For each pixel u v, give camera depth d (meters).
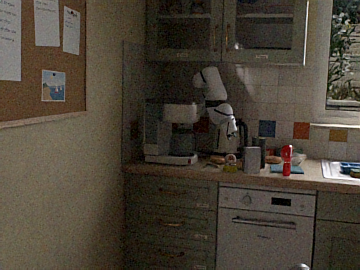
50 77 1.555
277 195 2.073
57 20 1.575
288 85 2.573
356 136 2.508
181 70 2.729
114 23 2.059
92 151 1.927
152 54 2.430
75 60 1.715
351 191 1.962
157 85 2.677
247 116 2.656
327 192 2.028
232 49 2.313
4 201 1.377
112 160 2.135
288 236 2.086
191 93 2.730
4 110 1.331
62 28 1.611
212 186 2.168
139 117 2.422
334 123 2.653
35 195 1.535
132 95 2.306
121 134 2.220
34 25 1.448
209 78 2.320
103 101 2.000
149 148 2.270
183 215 2.226
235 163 2.195
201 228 2.214
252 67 2.616
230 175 2.097
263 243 2.121
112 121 2.107
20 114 1.407
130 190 2.286
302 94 2.558
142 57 2.409
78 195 1.832
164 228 2.261
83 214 1.884
